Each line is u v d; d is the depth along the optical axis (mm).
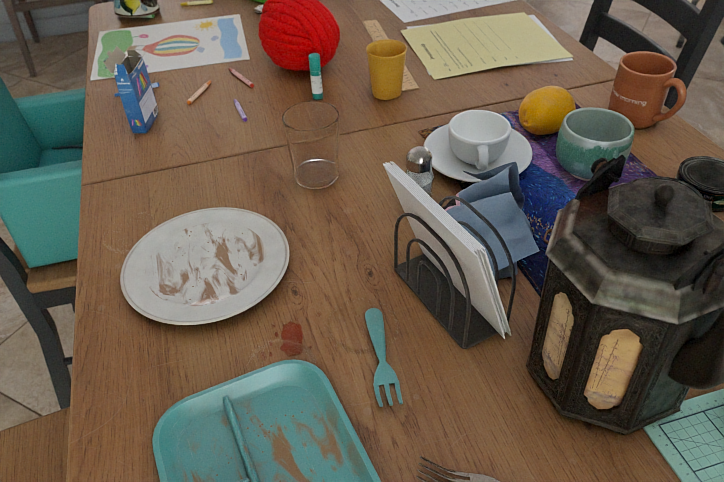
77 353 698
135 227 857
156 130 1041
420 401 635
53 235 1194
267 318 725
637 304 483
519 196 801
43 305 1268
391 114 1051
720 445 585
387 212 860
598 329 515
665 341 494
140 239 807
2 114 1216
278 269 758
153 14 1390
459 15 1341
